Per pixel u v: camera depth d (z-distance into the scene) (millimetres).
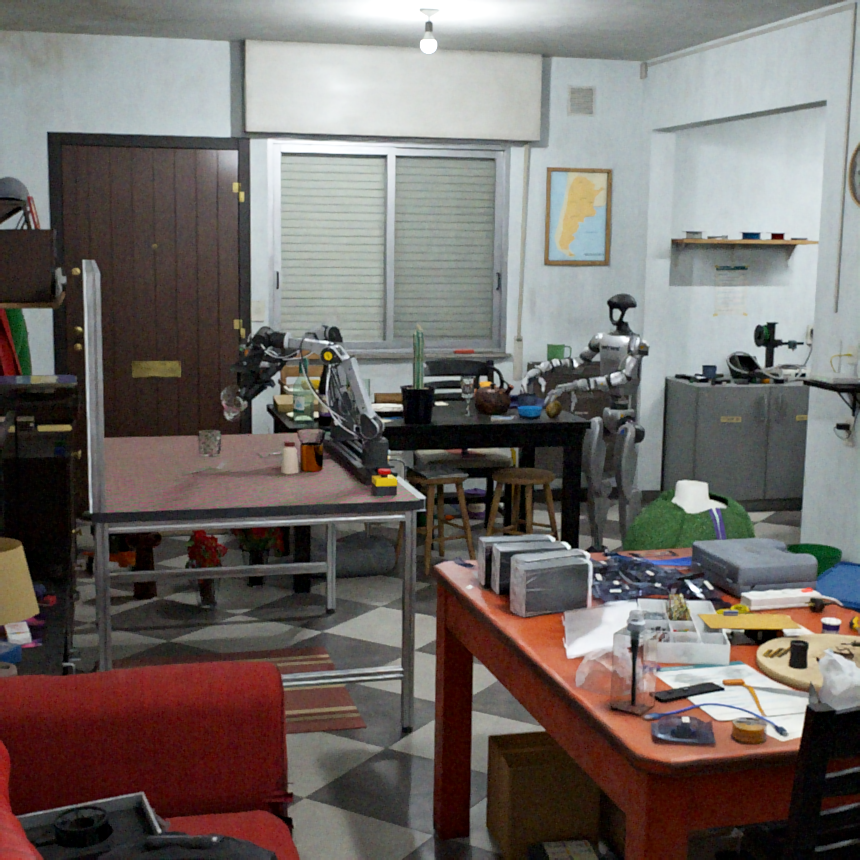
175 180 7090
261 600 5708
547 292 7700
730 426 7516
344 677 4153
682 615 2845
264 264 7276
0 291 4867
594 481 6440
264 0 5760
